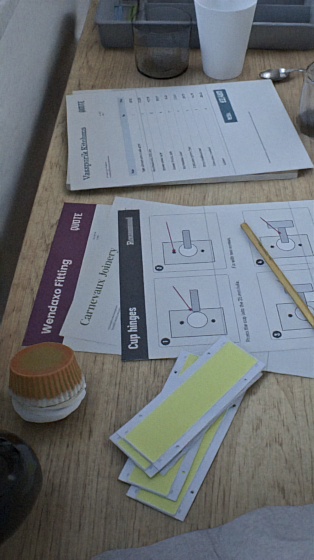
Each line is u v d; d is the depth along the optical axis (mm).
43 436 585
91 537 513
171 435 572
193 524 521
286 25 1092
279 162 874
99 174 860
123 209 820
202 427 578
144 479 547
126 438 570
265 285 720
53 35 1205
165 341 664
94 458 568
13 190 942
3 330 679
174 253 760
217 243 771
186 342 663
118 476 554
